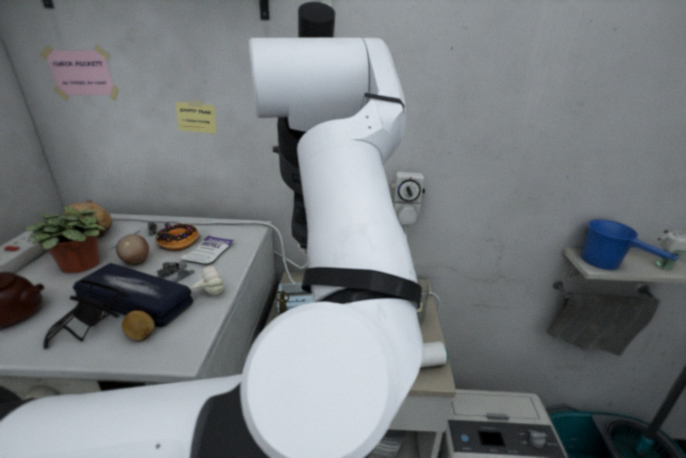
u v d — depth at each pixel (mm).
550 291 1263
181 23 938
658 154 1044
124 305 734
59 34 960
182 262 923
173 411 207
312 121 346
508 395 1180
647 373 1414
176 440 196
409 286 234
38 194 1086
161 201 1161
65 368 635
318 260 249
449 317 1326
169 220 1101
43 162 1098
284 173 418
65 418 213
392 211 271
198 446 186
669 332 1323
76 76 1002
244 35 945
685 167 1059
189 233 978
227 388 218
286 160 395
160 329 720
